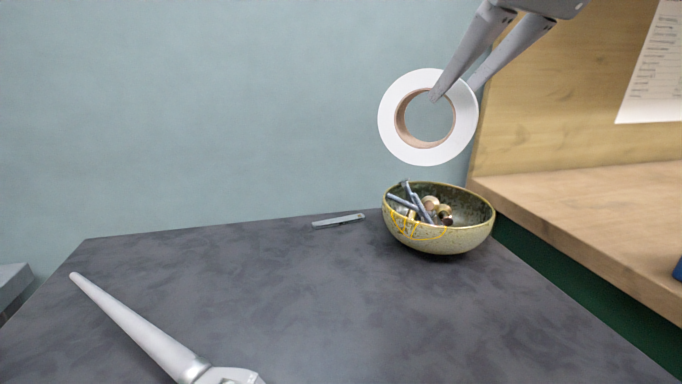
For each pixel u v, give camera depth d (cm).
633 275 41.1
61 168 52.9
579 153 77.3
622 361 28.4
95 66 48.7
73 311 32.8
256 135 59.1
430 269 40.3
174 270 39.3
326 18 54.4
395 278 38.5
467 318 32.8
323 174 65.8
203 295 35.3
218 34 51.3
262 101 57.0
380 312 33.4
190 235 47.0
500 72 63.1
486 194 67.3
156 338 26.8
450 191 50.4
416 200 42.6
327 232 48.4
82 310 32.9
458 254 43.5
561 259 57.4
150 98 52.3
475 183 70.6
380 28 57.4
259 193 63.8
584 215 55.2
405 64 61.2
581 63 67.2
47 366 27.0
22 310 32.8
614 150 80.1
